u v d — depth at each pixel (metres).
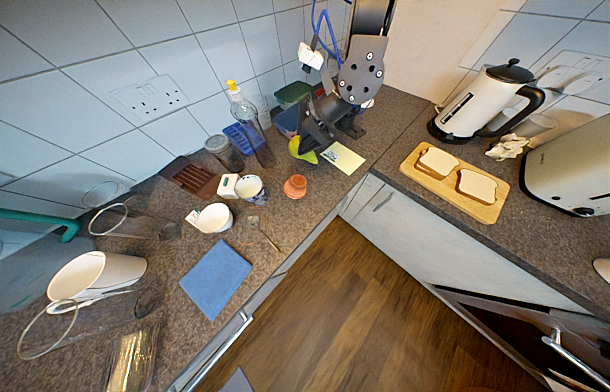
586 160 0.351
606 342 0.349
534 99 0.388
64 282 0.283
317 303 1.018
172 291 0.341
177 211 0.445
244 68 0.529
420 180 0.466
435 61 0.625
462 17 0.512
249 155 0.558
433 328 0.940
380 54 0.165
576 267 0.349
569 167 0.374
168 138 0.492
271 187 0.482
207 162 0.544
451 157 0.479
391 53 0.709
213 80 0.485
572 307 0.376
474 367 0.851
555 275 0.341
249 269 0.355
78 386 0.269
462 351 0.885
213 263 0.361
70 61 0.297
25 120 0.300
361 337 0.926
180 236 0.406
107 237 0.409
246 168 0.526
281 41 0.565
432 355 0.879
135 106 0.391
